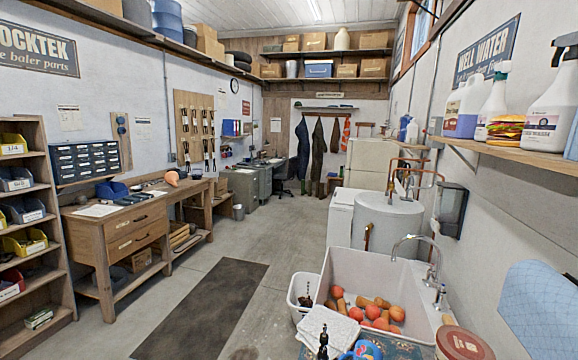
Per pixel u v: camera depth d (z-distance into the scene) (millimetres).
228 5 4331
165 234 2398
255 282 2463
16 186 1525
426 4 3102
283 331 1913
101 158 2142
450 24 1675
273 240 3330
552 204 677
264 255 2959
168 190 2474
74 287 2056
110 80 2272
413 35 3481
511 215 845
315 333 886
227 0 4151
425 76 2224
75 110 2016
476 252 1043
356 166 2960
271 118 5726
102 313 1917
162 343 1768
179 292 2289
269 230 3622
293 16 4697
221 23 5191
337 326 917
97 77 2159
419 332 1080
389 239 1547
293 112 5564
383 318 1235
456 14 1514
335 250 1559
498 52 1023
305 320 931
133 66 2484
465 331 789
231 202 3999
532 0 844
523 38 873
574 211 608
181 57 3101
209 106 3753
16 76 1656
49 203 1729
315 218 4127
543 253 686
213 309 2099
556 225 657
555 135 544
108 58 2235
